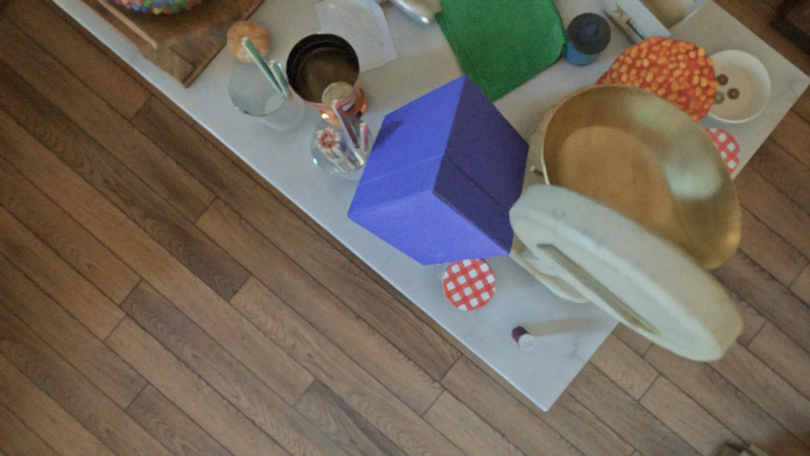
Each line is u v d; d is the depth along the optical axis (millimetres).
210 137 1532
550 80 628
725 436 1487
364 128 475
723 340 265
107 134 1532
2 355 1497
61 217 1519
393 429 1487
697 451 1485
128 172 1526
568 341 611
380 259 616
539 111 626
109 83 1541
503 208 462
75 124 1534
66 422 1487
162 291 1508
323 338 1501
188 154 1529
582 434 1487
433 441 1485
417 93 627
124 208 1521
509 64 619
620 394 1493
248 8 620
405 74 628
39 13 1552
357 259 1513
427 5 611
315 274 1511
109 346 1499
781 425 1489
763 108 595
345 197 620
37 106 1537
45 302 1505
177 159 1529
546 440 1486
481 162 443
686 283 248
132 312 1504
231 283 1509
